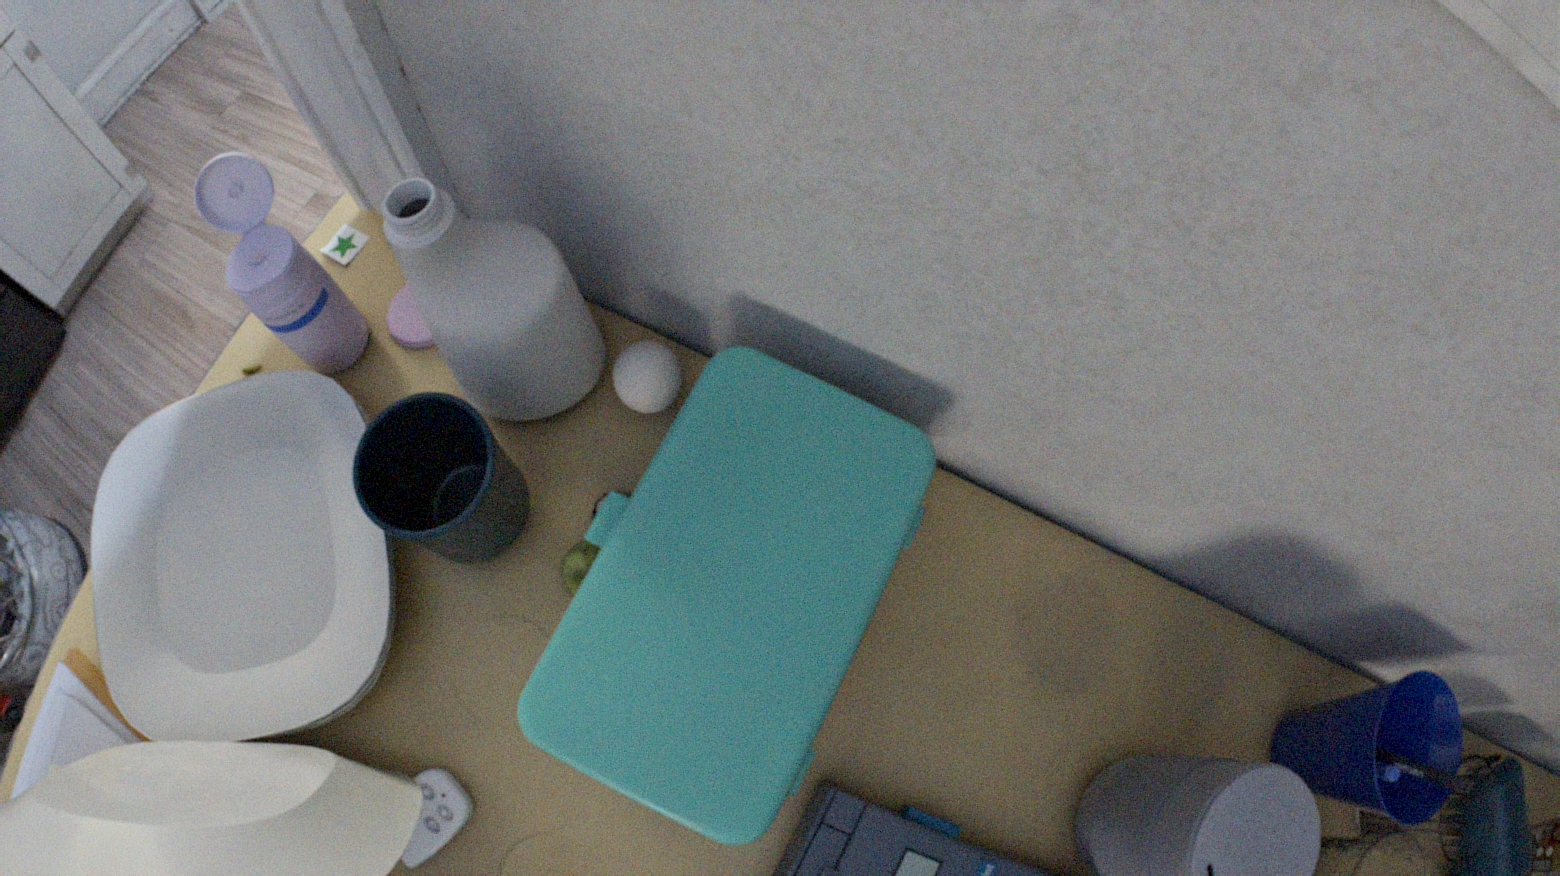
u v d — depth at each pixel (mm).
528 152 379
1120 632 441
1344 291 204
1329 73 149
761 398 384
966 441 440
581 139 347
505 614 426
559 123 342
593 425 473
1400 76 136
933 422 439
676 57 268
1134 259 248
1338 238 189
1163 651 437
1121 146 209
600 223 414
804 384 389
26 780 334
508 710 405
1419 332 196
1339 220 184
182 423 418
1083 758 411
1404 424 233
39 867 166
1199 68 172
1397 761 330
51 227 1256
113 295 1479
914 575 449
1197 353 271
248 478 425
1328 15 136
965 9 195
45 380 1383
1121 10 170
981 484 484
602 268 466
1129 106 195
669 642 337
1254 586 416
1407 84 136
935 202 276
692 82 277
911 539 382
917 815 369
